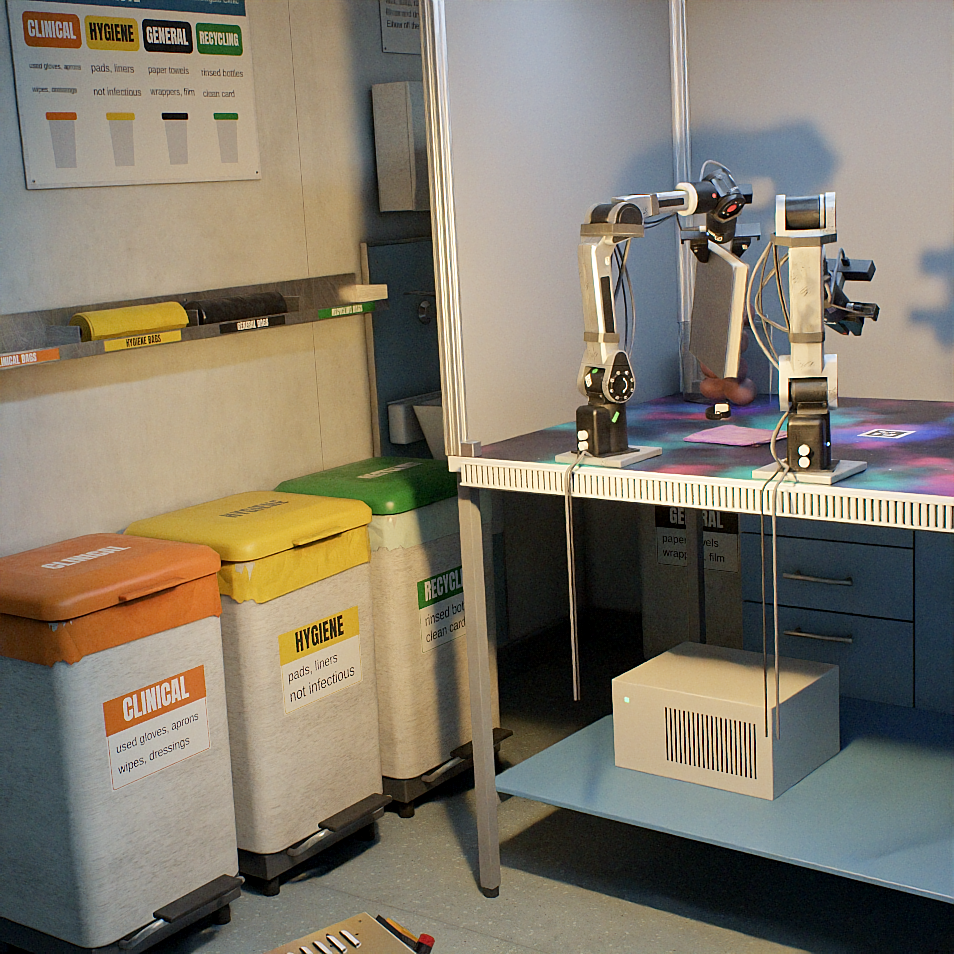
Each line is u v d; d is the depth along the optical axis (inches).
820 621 141.57
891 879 99.28
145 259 125.34
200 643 111.64
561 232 122.57
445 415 112.68
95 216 120.92
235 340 134.21
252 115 133.60
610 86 126.55
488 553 140.17
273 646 117.93
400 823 134.41
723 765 114.68
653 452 107.78
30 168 115.30
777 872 121.03
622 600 181.65
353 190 145.39
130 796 107.31
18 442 116.47
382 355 149.21
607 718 131.71
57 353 113.77
